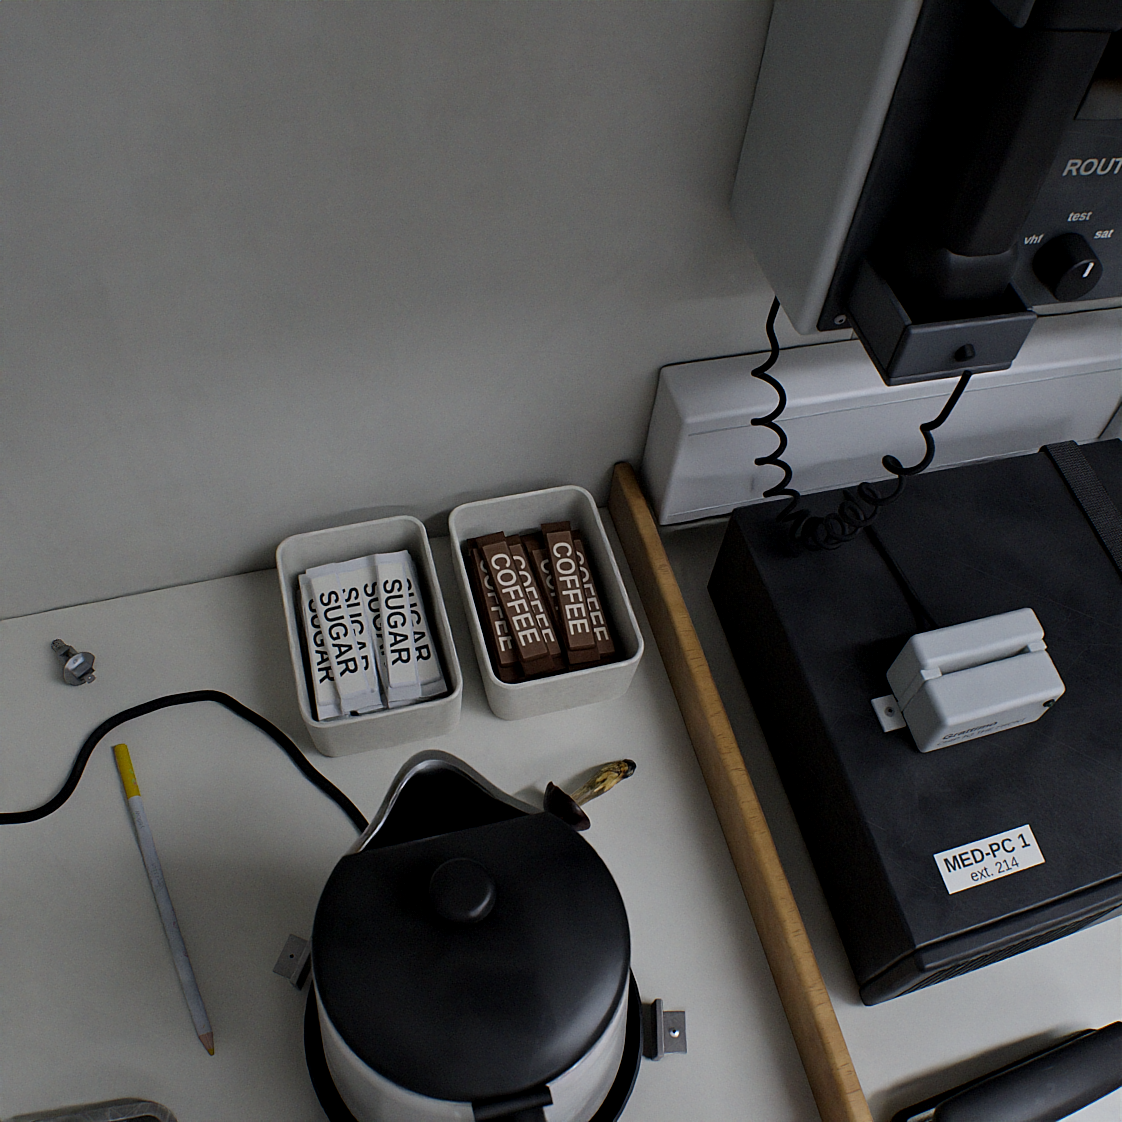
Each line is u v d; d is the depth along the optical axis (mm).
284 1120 537
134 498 629
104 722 647
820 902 621
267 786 640
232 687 673
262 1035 561
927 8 359
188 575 708
